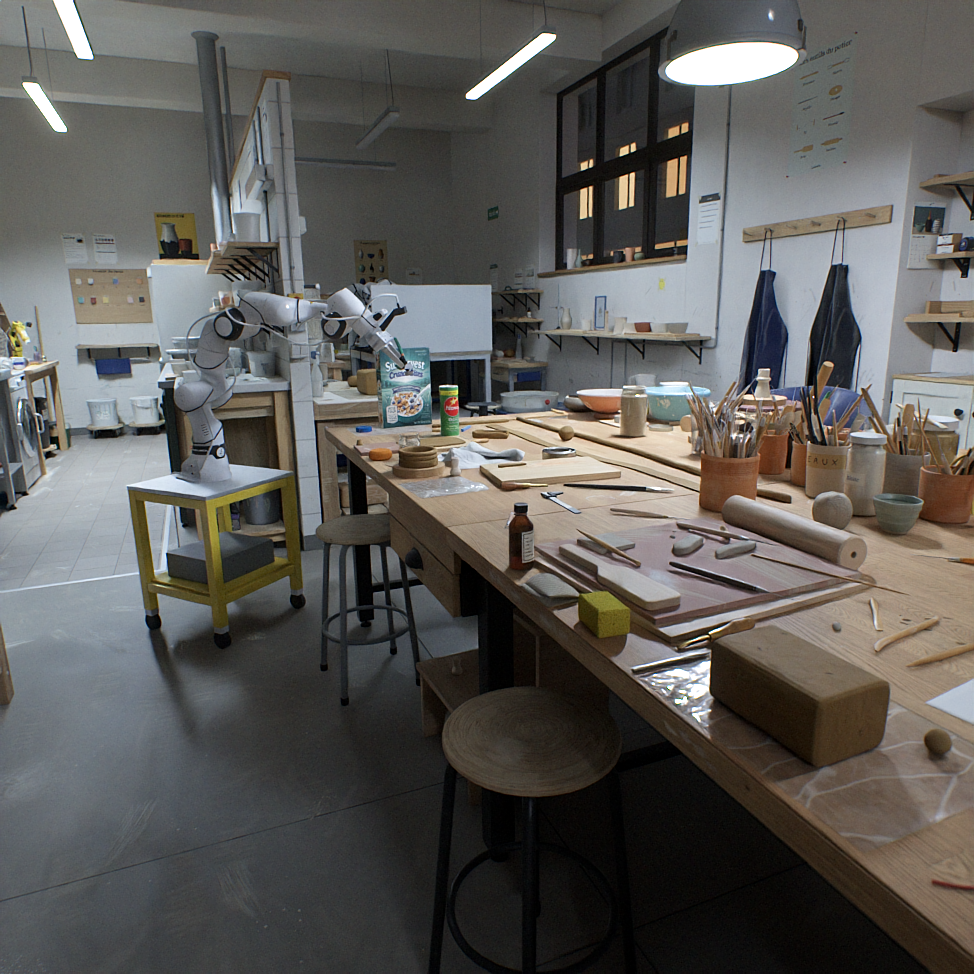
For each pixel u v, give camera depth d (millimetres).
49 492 5254
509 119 7091
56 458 6530
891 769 688
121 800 1887
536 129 6595
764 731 746
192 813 1833
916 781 670
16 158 7079
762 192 4143
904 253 3403
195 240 7820
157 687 2460
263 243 3482
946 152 3367
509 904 1534
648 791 1885
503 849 1412
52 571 3608
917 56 3213
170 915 1522
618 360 5730
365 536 2263
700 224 4662
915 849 587
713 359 4683
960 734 742
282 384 3648
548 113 6548
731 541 1302
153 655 2693
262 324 2728
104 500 4995
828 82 3654
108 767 2027
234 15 4542
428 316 6520
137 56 6127
